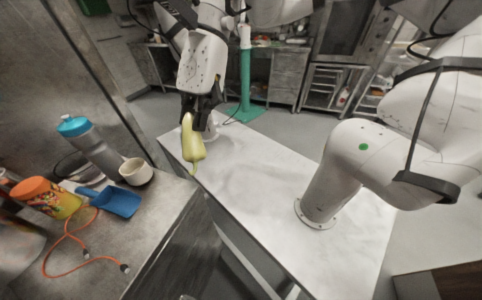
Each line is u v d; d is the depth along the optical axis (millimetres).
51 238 423
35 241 392
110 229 432
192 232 570
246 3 276
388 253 1103
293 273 370
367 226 436
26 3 435
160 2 222
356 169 257
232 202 508
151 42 2670
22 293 342
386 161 222
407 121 241
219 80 306
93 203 448
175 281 543
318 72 2521
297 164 610
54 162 570
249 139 734
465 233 1168
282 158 637
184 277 606
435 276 766
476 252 1082
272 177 572
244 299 969
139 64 3024
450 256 1073
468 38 212
